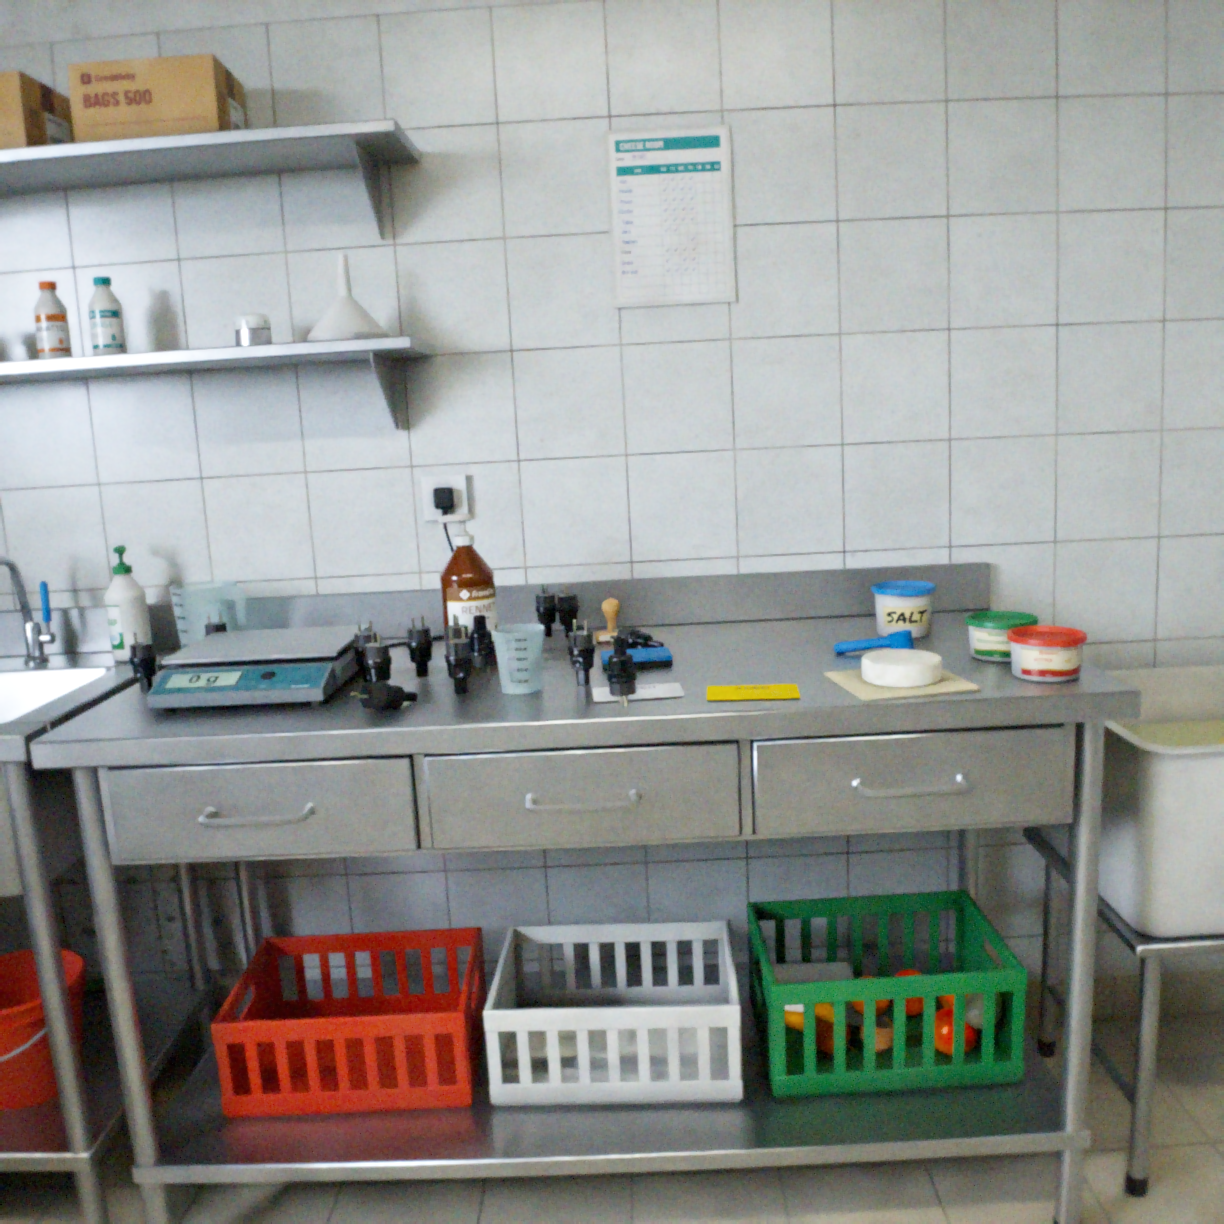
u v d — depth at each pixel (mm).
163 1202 1617
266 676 1582
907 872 2148
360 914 2176
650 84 1899
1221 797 1559
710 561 2045
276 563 2054
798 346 1975
